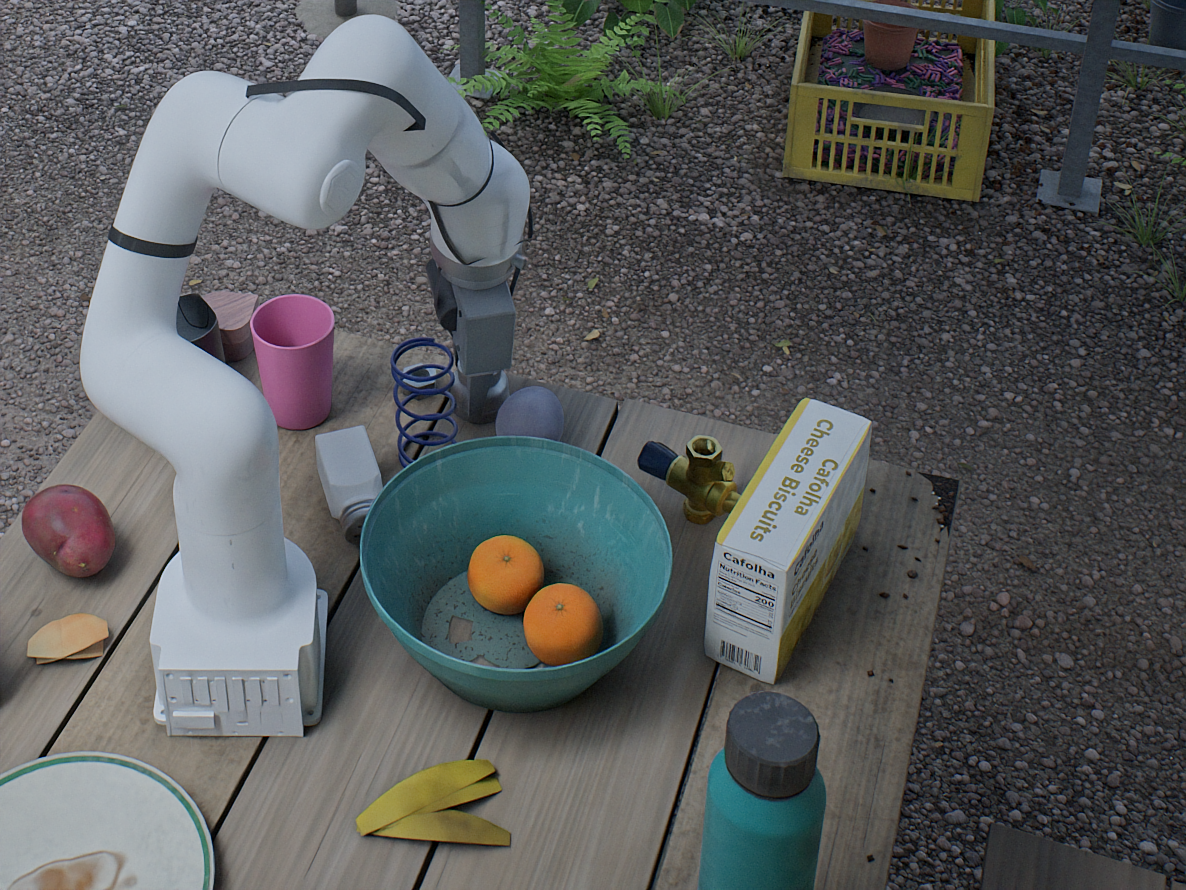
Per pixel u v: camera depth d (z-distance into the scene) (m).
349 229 3.158
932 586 1.475
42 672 1.447
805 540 1.360
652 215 3.142
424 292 2.996
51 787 1.341
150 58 3.673
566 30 3.685
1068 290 2.920
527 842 1.297
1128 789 2.149
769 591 1.352
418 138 1.334
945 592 2.413
